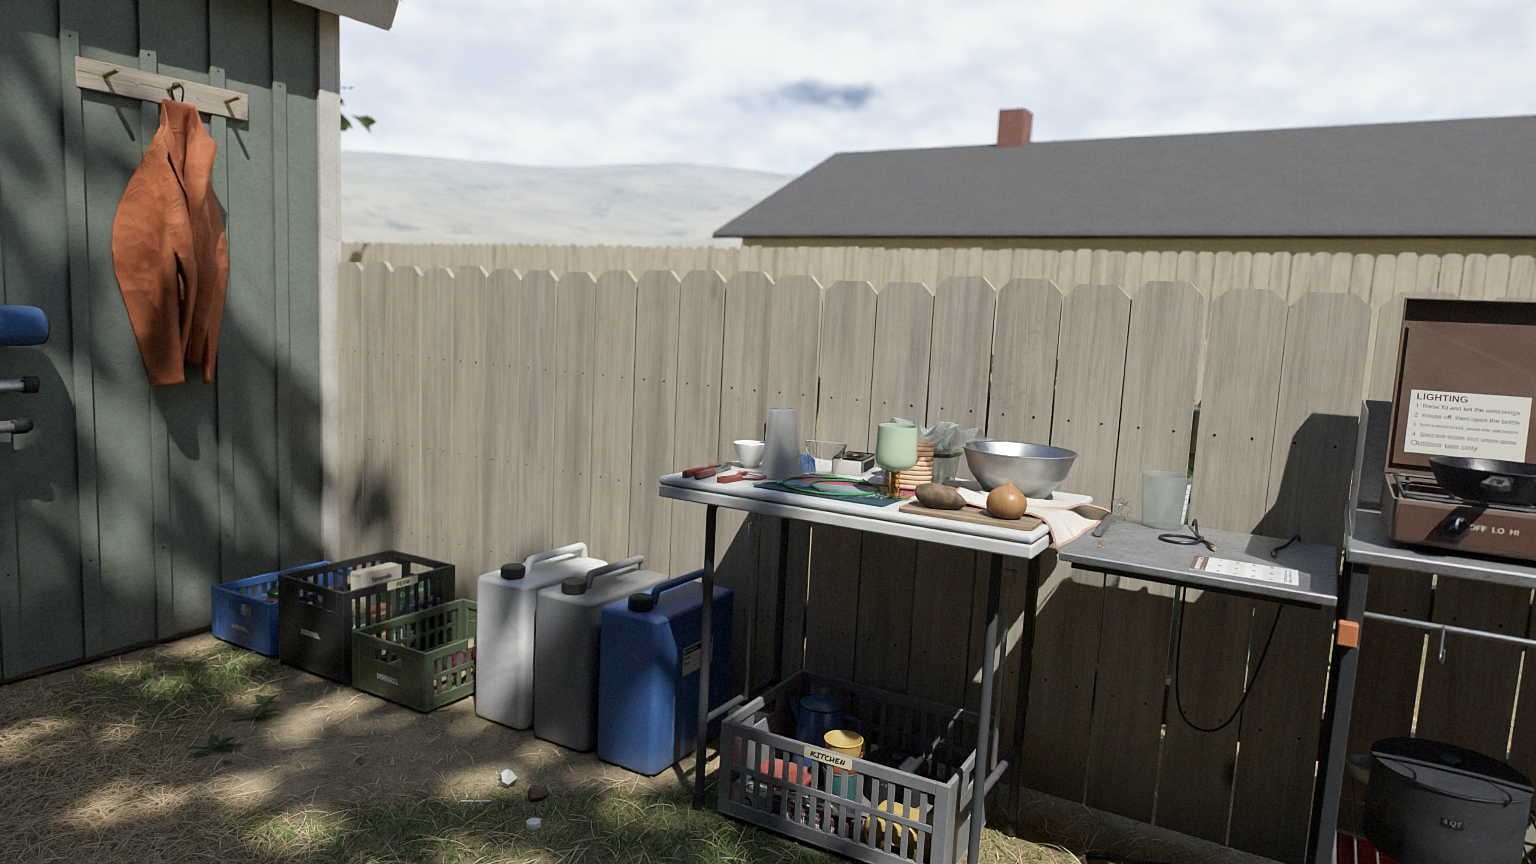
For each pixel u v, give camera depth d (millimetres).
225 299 3031
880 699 2314
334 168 3303
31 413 2621
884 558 2391
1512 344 1640
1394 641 1861
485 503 3084
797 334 2462
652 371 2703
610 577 2563
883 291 2333
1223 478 1990
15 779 2134
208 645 2975
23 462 2617
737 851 1996
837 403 2423
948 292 2253
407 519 3276
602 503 2836
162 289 2775
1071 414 2135
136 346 2833
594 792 2206
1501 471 1567
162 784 2149
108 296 2755
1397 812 1508
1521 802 1443
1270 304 1920
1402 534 1436
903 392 2329
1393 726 1873
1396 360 1821
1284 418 1924
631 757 2300
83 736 2353
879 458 1897
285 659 2850
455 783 2213
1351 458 1872
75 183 2642
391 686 2614
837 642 2480
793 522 2514
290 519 3303
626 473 2781
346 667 2718
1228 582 1539
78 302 2679
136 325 2809
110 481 2811
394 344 3235
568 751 2404
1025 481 1906
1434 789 1462
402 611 2954
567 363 2859
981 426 2240
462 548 3153
